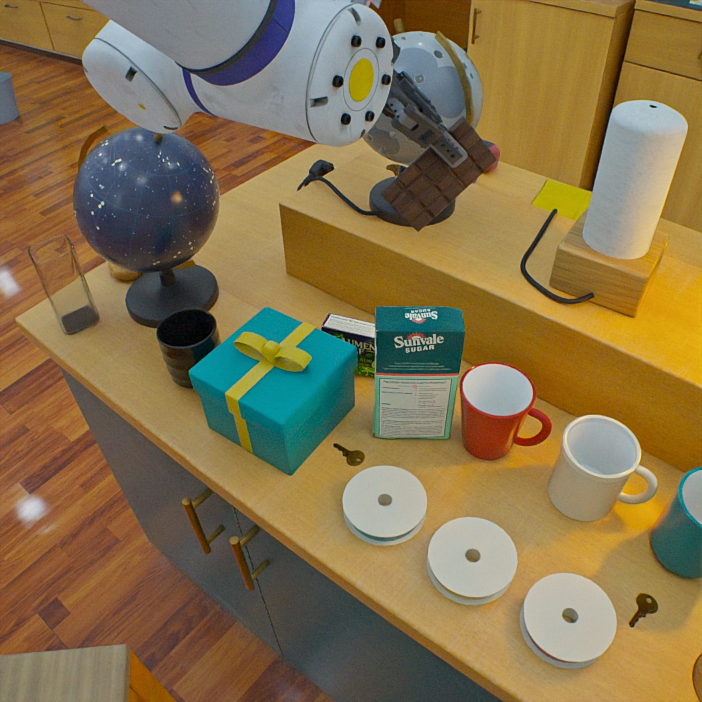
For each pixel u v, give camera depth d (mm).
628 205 624
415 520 634
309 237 886
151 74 440
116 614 1379
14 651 1307
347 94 402
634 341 660
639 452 602
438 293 785
